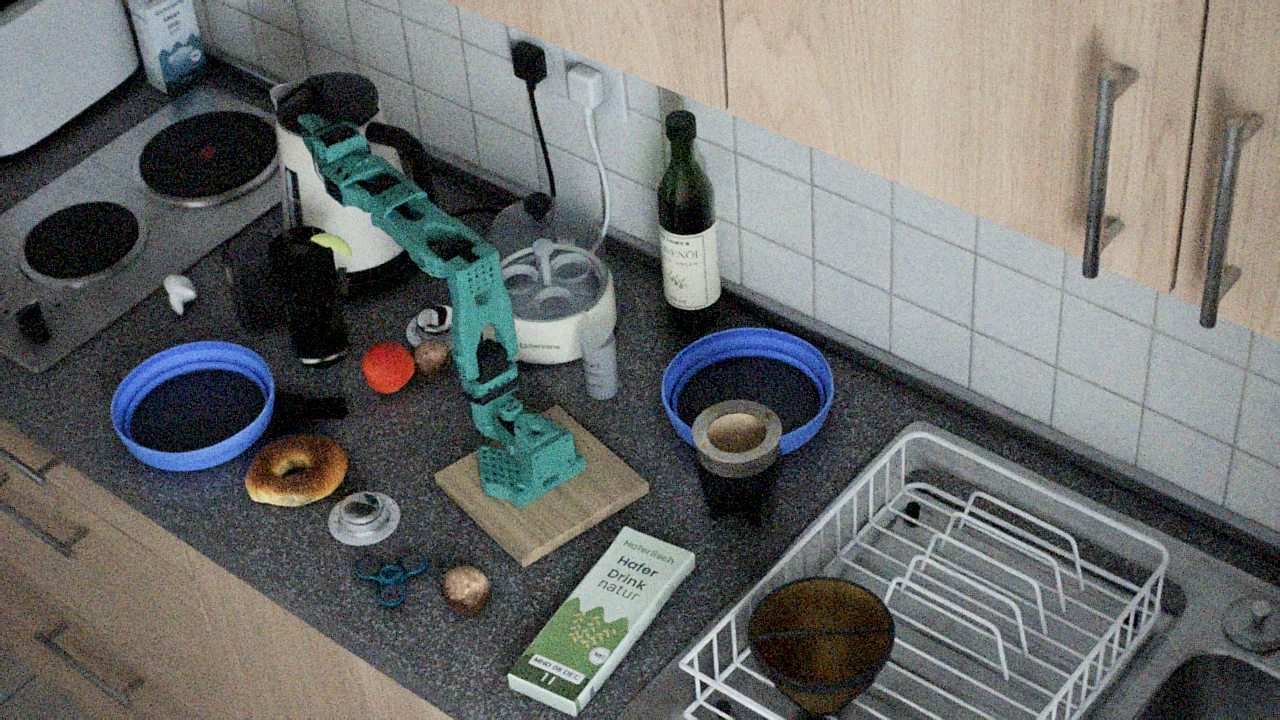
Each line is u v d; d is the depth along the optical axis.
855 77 1.528
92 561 2.490
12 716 3.087
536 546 2.029
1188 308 1.882
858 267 2.154
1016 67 1.418
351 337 2.310
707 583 1.998
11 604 2.831
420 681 1.938
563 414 2.168
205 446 2.185
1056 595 1.960
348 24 2.514
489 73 2.382
